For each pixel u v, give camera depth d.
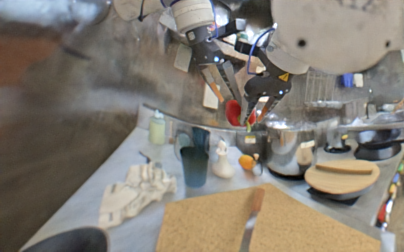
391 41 0.080
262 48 0.289
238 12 0.793
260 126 0.538
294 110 0.765
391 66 1.924
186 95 0.344
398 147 0.400
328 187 0.149
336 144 0.620
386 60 2.036
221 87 0.511
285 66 0.208
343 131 0.691
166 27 0.303
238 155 0.266
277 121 0.539
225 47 0.479
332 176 0.220
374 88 1.907
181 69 0.372
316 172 0.256
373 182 0.144
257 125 0.530
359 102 1.252
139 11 0.118
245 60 0.534
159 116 0.136
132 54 0.182
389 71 1.902
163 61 0.324
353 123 0.935
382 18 0.080
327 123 0.870
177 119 0.223
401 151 0.367
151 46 0.294
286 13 0.073
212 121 0.368
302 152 0.363
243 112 0.192
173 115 0.225
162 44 0.352
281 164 0.300
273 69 0.223
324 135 0.776
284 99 0.759
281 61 0.210
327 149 0.642
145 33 0.284
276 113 0.661
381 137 0.595
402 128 0.623
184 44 0.454
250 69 0.693
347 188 0.133
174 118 0.213
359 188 0.123
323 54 0.072
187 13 0.187
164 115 0.178
